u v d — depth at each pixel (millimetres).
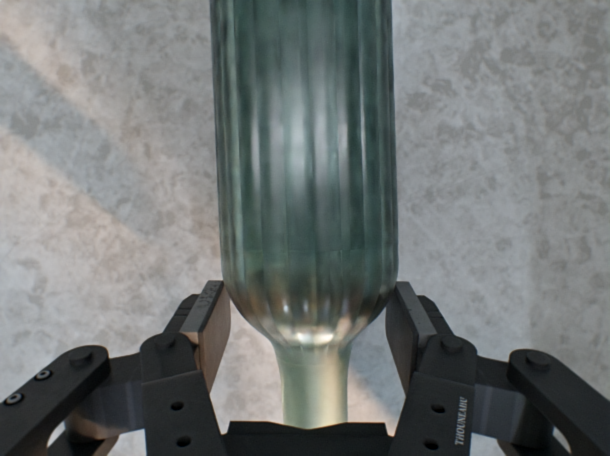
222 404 173
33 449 79
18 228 167
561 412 83
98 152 168
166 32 168
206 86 169
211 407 77
